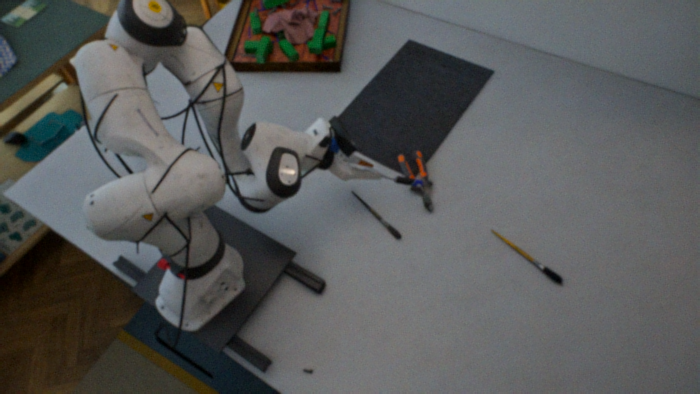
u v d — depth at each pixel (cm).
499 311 108.1
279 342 108.4
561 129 135.0
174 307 105.5
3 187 215.1
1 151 227.5
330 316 110.7
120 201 81.7
